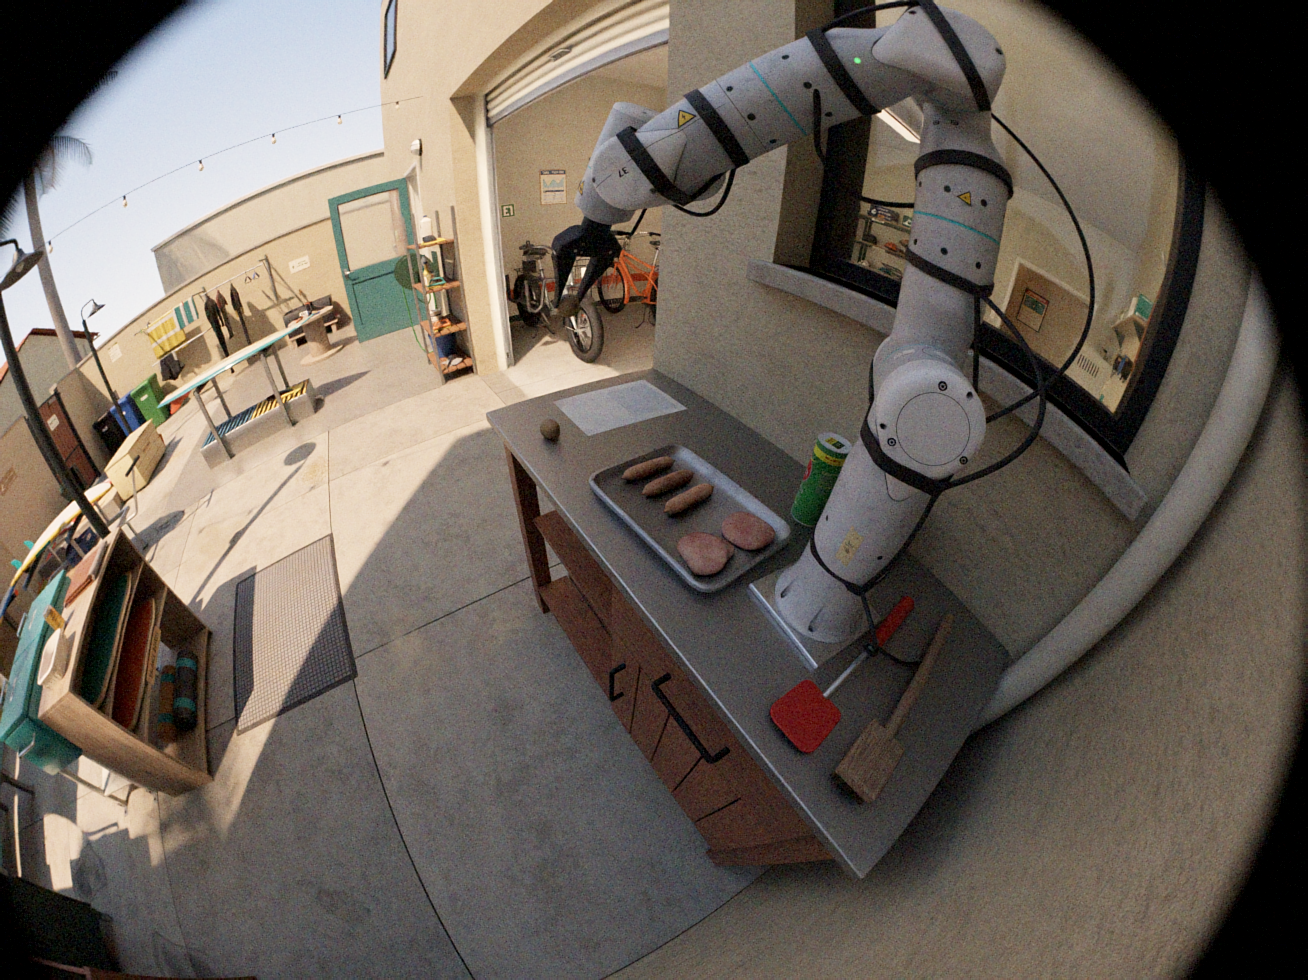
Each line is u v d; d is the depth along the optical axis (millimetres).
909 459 337
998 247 202
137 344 2856
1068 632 376
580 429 959
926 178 200
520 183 3074
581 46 797
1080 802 189
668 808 1176
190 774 916
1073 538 385
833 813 417
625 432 951
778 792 501
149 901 508
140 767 714
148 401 3326
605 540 719
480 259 2480
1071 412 364
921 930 262
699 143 264
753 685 543
